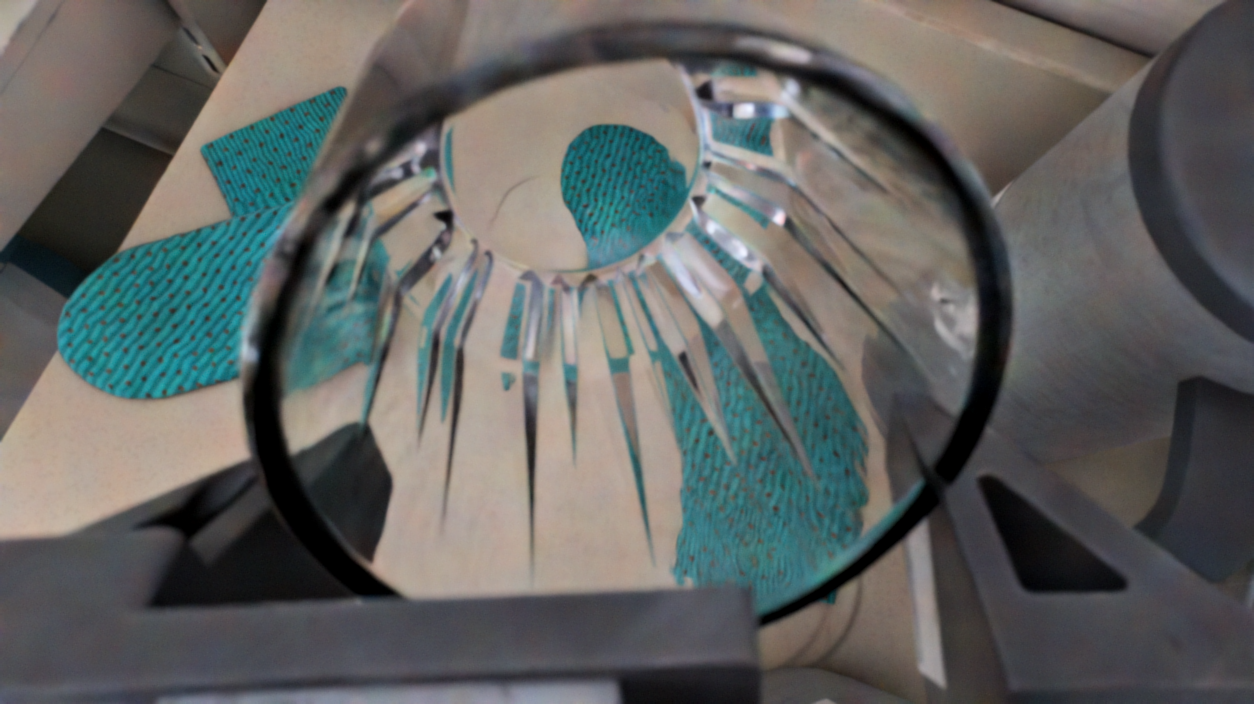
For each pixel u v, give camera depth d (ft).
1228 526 0.685
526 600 0.244
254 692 0.240
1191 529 0.688
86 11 1.341
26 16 1.240
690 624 0.234
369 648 0.238
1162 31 1.021
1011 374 0.908
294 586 0.353
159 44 1.521
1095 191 0.714
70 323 1.216
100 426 1.197
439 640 0.238
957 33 1.044
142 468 1.186
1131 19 1.022
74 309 1.222
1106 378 0.792
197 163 1.301
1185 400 0.714
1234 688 0.289
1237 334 0.642
